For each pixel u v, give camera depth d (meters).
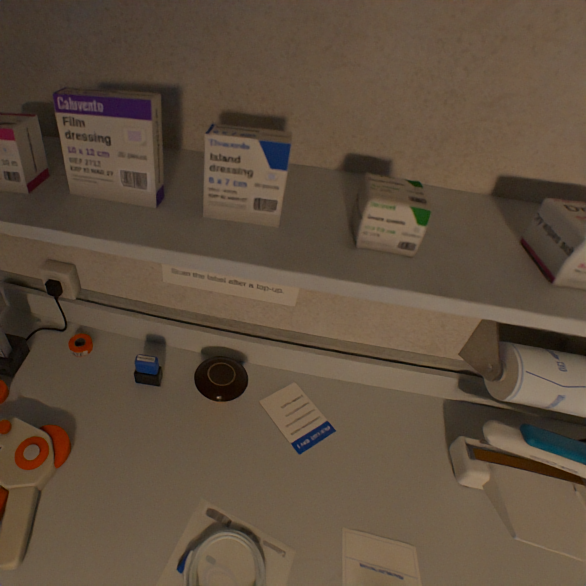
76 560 0.589
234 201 0.475
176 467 0.726
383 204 0.411
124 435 0.775
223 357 0.875
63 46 0.612
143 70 0.609
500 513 0.612
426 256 0.445
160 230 0.471
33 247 0.926
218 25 0.543
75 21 0.583
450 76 0.506
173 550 0.608
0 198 0.525
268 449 0.761
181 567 0.579
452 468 0.725
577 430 0.794
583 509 0.613
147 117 0.438
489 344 0.690
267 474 0.719
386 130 0.574
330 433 0.789
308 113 0.589
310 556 0.605
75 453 0.736
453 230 0.495
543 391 0.607
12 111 0.710
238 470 0.725
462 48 0.483
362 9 0.486
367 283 0.403
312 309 0.827
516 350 0.638
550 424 0.804
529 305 0.380
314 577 0.581
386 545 0.618
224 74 0.584
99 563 0.587
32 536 0.612
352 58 0.526
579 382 0.599
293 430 0.794
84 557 0.593
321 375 0.905
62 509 0.650
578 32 0.444
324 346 0.886
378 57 0.516
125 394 0.855
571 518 0.601
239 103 0.606
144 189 0.498
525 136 0.525
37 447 0.701
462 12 0.460
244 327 0.904
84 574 0.574
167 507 0.664
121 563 0.589
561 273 0.393
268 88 0.581
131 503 0.666
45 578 0.568
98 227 0.472
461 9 0.458
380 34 0.499
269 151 0.427
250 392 0.872
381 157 0.601
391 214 0.411
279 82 0.572
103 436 0.770
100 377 0.888
